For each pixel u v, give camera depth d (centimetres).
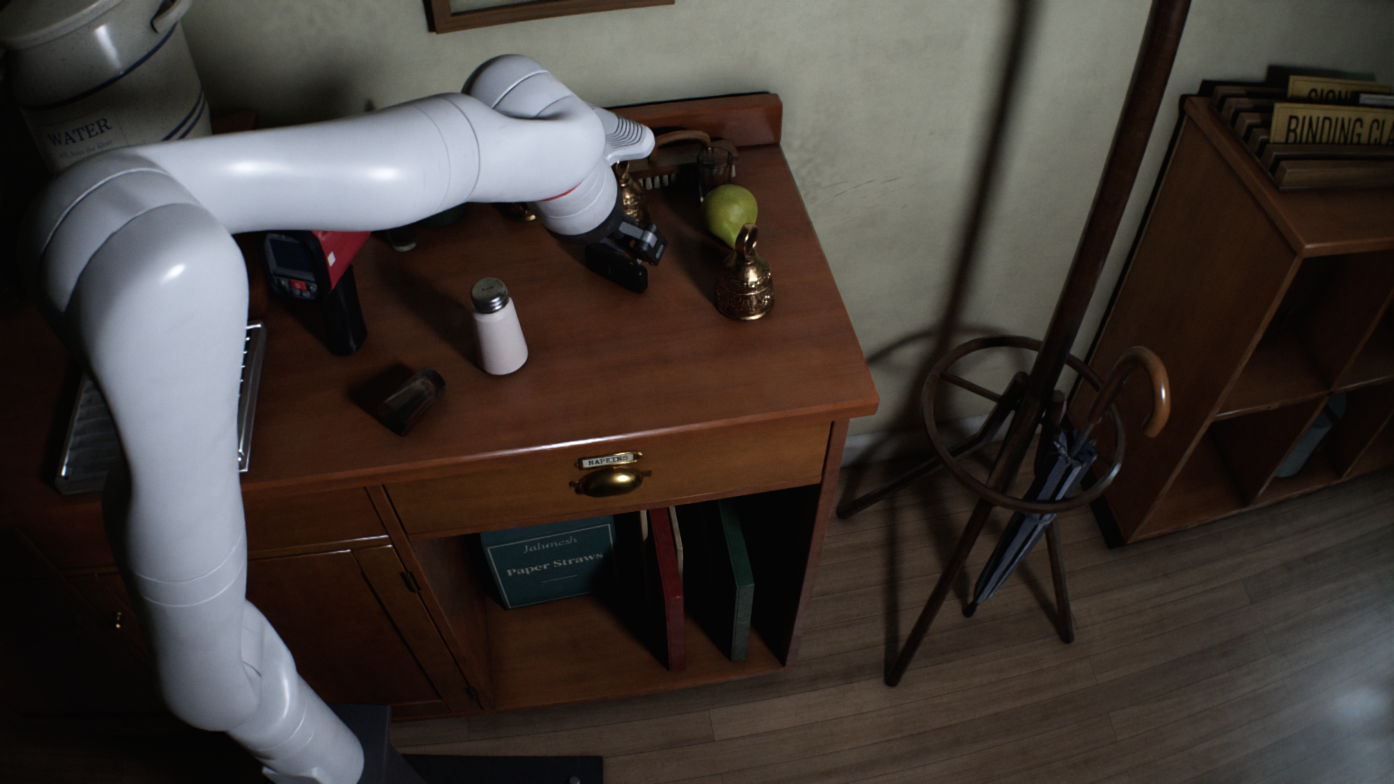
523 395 102.4
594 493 107.0
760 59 123.8
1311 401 154.4
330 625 127.7
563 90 60.6
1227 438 185.4
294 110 116.5
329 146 46.5
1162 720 160.7
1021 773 156.9
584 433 99.1
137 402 36.5
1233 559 182.2
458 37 113.6
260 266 110.3
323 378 104.4
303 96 115.2
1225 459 186.9
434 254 116.9
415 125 50.1
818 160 139.1
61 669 130.5
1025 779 156.1
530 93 59.3
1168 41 88.2
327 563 113.4
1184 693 163.8
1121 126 99.7
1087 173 148.6
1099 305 176.6
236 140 43.2
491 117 54.8
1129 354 108.3
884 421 194.2
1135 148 100.0
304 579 117.1
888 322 170.3
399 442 98.6
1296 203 117.8
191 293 35.1
